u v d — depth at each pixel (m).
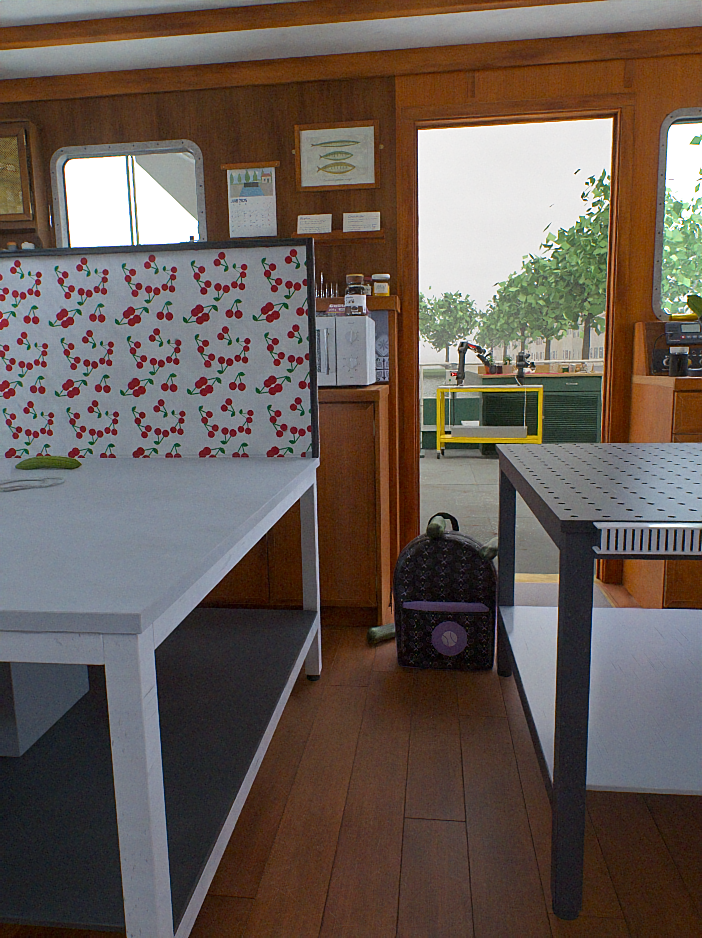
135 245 2.004
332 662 2.245
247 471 1.809
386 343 2.768
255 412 2.060
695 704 1.471
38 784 1.236
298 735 1.808
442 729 1.823
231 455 2.090
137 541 1.107
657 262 2.753
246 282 2.002
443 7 2.306
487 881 1.289
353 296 2.460
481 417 7.115
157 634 0.858
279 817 1.483
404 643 2.165
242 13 2.384
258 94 2.843
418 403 3.005
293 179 2.880
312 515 2.034
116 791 0.835
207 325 2.036
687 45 2.606
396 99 2.781
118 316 2.063
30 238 3.054
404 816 1.479
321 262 2.919
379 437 2.377
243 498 1.445
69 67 2.842
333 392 2.347
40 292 2.080
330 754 1.717
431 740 1.772
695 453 1.780
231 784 1.224
